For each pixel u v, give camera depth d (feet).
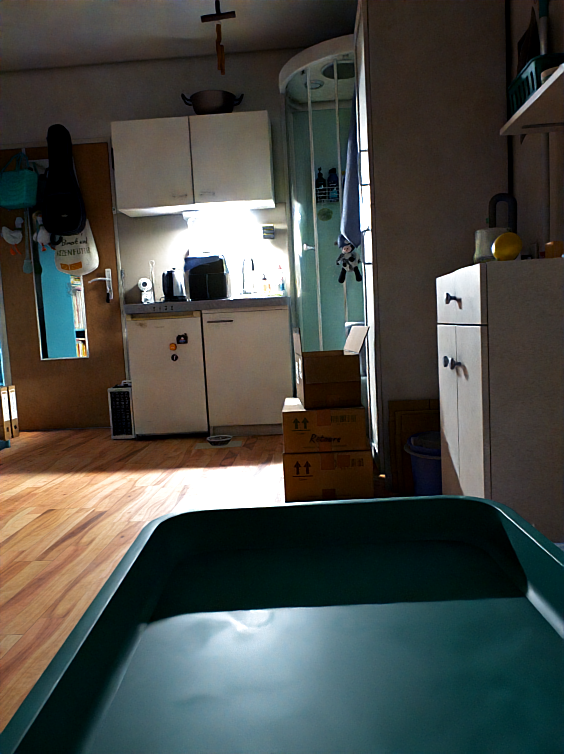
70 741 0.932
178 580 1.551
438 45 7.418
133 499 8.200
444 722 0.959
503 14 7.340
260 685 1.083
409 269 7.700
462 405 5.168
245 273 13.834
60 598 5.257
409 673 1.095
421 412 7.792
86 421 14.391
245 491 8.299
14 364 14.358
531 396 4.501
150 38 12.499
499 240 4.482
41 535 6.931
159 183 12.830
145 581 1.456
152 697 1.065
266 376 12.123
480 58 7.405
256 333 12.050
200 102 12.686
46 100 13.736
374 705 1.010
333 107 13.224
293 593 1.442
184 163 12.759
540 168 6.629
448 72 7.442
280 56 13.345
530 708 0.982
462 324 5.434
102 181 13.817
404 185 7.603
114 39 12.459
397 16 7.413
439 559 1.595
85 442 12.629
